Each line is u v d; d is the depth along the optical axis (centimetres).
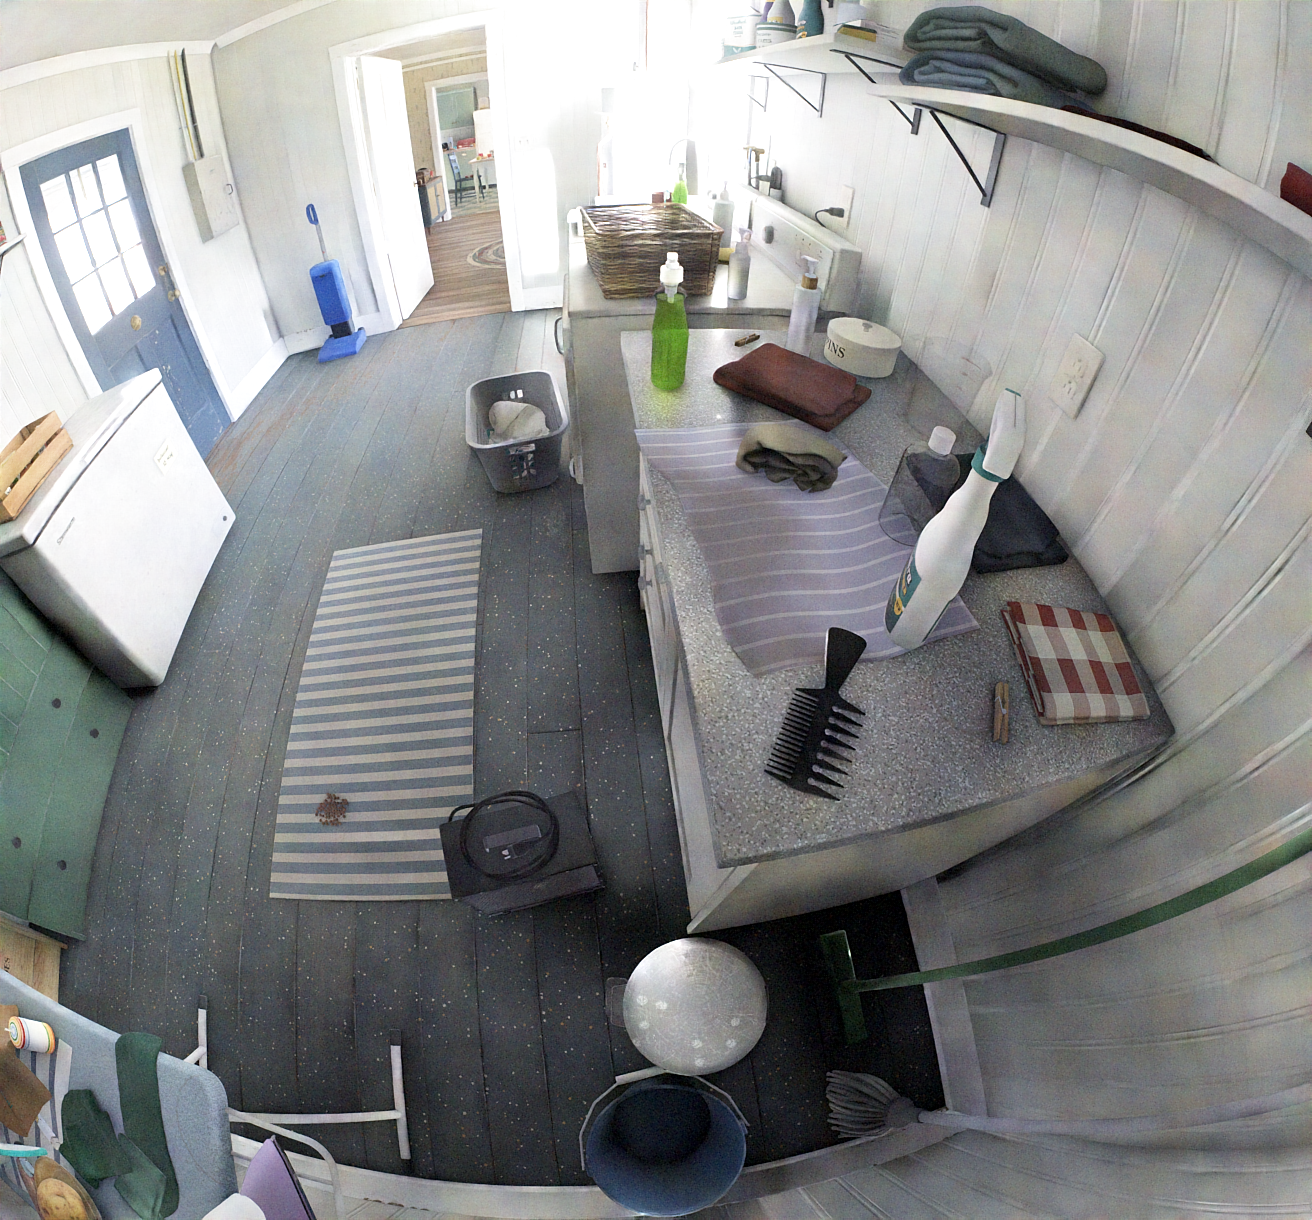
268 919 107.8
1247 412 31.3
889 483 71.4
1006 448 34.8
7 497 78.6
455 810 104.3
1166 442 44.6
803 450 67.5
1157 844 47.9
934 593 46.4
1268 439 29.3
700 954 80.5
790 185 135.9
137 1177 15.4
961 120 54.7
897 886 107.1
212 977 94.4
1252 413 30.7
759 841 42.3
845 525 65.4
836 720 48.8
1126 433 50.9
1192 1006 34.1
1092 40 25.1
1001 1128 46.4
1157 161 19.7
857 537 64.2
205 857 114.9
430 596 174.0
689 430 77.2
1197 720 43.4
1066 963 61.5
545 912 117.0
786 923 115.7
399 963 106.2
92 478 108.4
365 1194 59.6
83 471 105.0
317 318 302.4
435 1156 77.0
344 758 137.6
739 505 67.0
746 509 66.6
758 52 79.3
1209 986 32.6
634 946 112.7
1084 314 52.3
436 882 118.9
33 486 88.9
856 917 115.7
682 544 62.7
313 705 147.3
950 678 51.9
